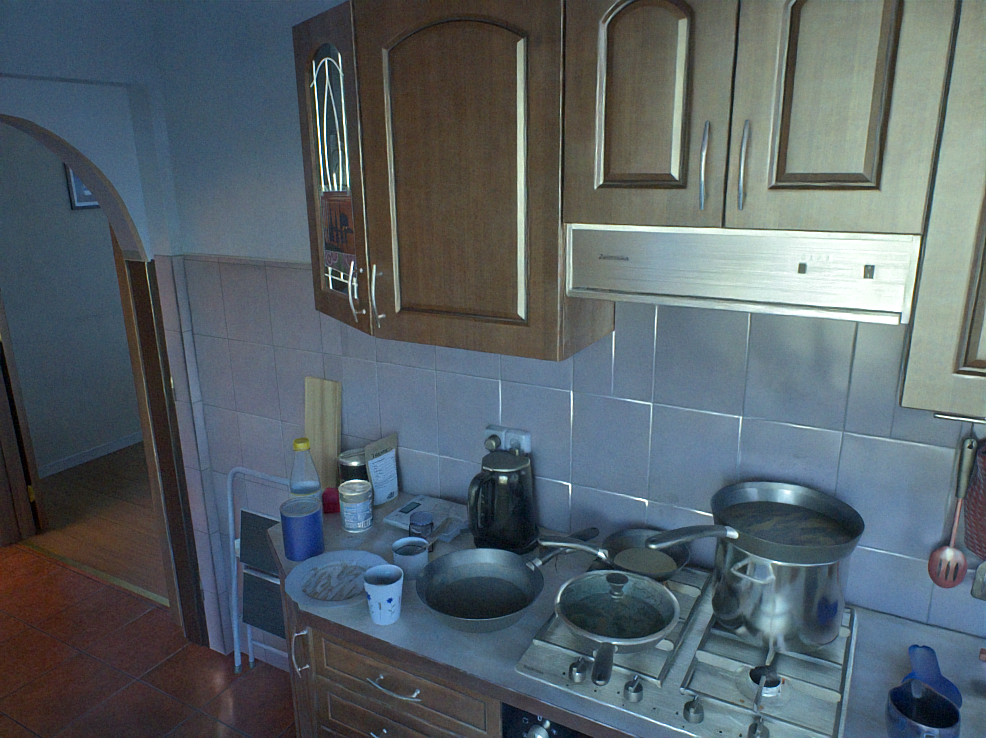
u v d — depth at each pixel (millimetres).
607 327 1691
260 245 2238
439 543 1904
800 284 1231
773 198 1199
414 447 2129
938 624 1539
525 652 1473
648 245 1341
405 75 1478
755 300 1273
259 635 2739
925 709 1254
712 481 1705
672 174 1270
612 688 1370
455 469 2074
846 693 1349
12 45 1897
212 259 2347
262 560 2532
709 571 1759
